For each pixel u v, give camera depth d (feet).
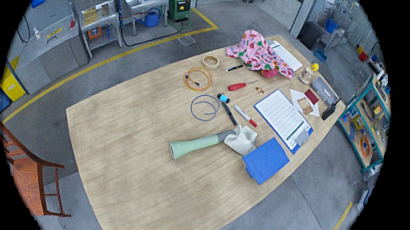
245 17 9.597
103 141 2.260
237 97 2.879
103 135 2.306
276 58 3.389
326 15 8.573
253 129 2.594
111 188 1.936
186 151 2.177
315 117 2.841
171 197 1.985
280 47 3.834
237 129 2.432
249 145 2.330
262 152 2.136
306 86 3.247
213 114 2.667
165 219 1.822
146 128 2.444
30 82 4.910
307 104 2.963
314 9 7.432
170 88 2.846
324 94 3.198
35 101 5.222
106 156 2.154
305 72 3.103
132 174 2.080
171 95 2.776
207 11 9.436
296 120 2.742
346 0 8.414
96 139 2.259
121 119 2.473
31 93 5.280
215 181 2.145
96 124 2.380
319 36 7.756
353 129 5.406
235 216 1.904
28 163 2.688
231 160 2.314
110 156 2.163
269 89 3.055
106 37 6.730
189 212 1.902
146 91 2.774
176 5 7.519
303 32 8.611
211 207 1.957
